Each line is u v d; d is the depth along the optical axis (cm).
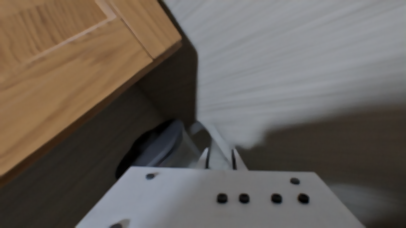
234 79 32.2
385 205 32.0
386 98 21.2
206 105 42.0
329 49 21.1
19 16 17.0
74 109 18.7
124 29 22.1
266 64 26.9
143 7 23.6
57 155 43.1
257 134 38.7
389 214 32.9
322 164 33.9
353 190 33.9
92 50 20.0
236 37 26.7
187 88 41.7
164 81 45.1
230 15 25.0
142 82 51.8
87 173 46.2
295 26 21.5
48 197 41.7
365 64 20.1
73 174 44.5
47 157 42.0
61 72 18.3
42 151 18.6
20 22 17.1
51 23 18.6
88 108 19.4
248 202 11.1
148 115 56.2
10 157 15.9
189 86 40.8
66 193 43.5
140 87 54.6
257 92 31.3
